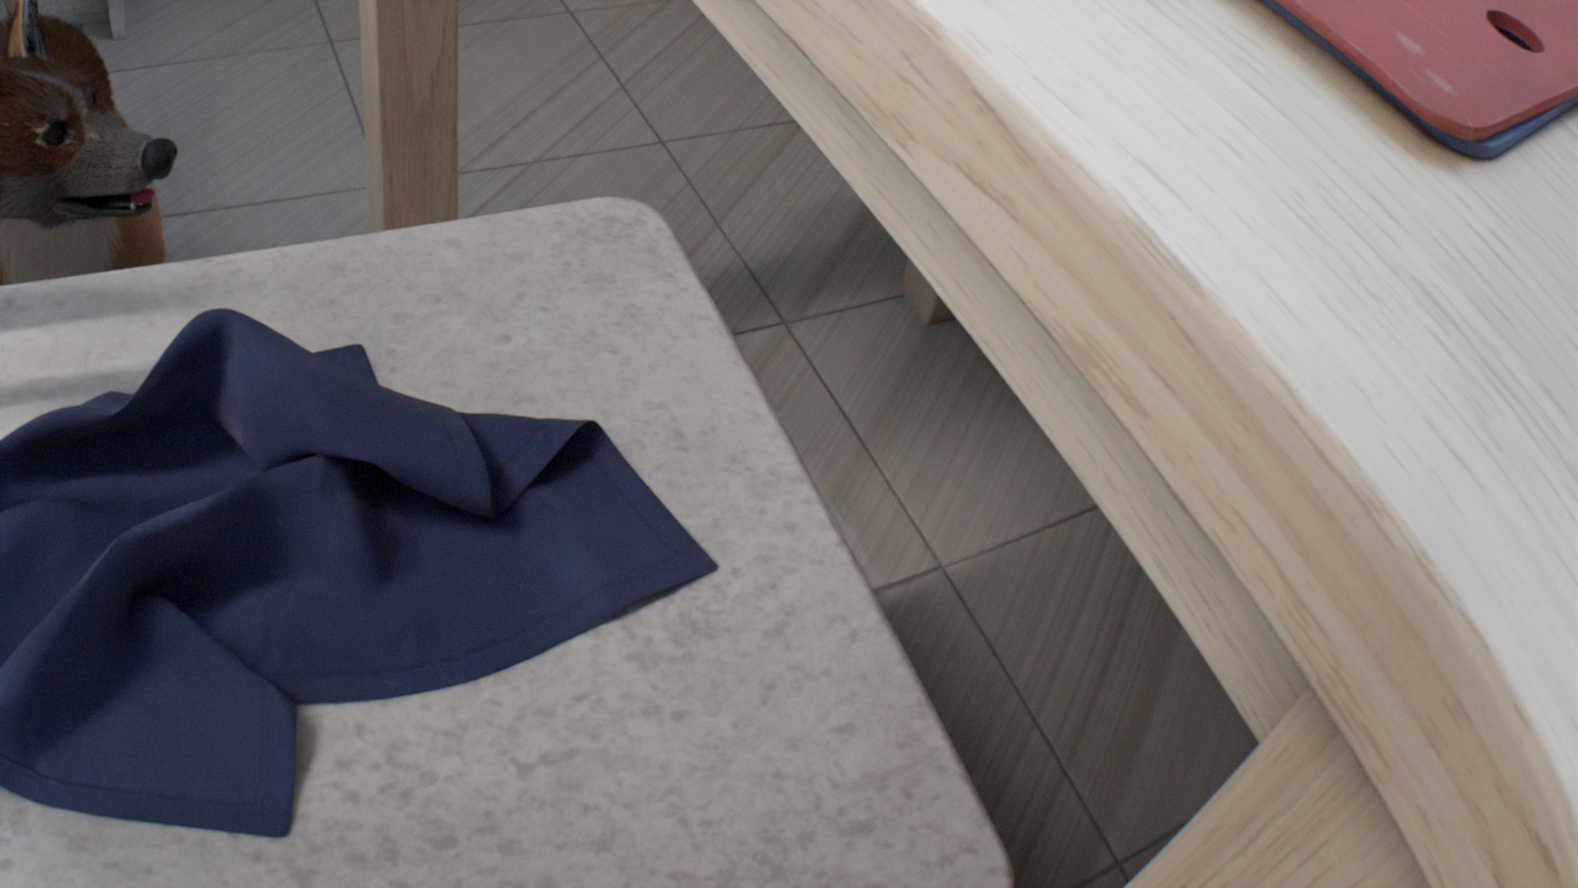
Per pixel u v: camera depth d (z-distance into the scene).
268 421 0.471
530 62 1.674
